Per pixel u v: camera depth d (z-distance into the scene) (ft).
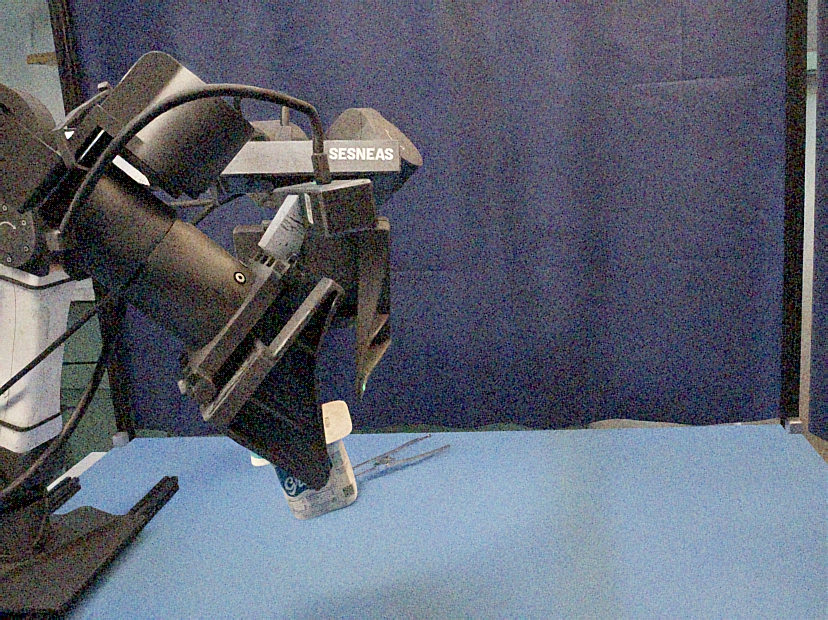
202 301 1.465
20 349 2.607
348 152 1.814
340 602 2.648
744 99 3.500
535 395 3.939
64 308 2.649
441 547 2.941
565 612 2.493
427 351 4.054
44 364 2.647
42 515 2.855
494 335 3.985
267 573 2.859
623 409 3.986
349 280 1.963
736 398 3.804
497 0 3.620
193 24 3.794
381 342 2.019
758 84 3.479
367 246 1.860
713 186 3.603
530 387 3.947
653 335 3.845
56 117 7.374
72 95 3.843
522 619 2.478
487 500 3.273
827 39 3.242
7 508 2.814
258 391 1.477
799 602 2.433
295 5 3.733
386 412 4.141
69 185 1.436
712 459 3.464
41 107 1.442
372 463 3.725
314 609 2.620
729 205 3.611
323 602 2.655
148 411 4.371
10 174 1.304
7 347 2.623
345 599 2.663
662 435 3.761
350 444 3.969
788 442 3.564
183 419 4.233
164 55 1.397
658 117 3.624
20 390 2.648
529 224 3.774
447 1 3.611
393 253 3.962
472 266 3.885
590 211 3.743
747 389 3.790
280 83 3.849
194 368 1.461
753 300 3.691
